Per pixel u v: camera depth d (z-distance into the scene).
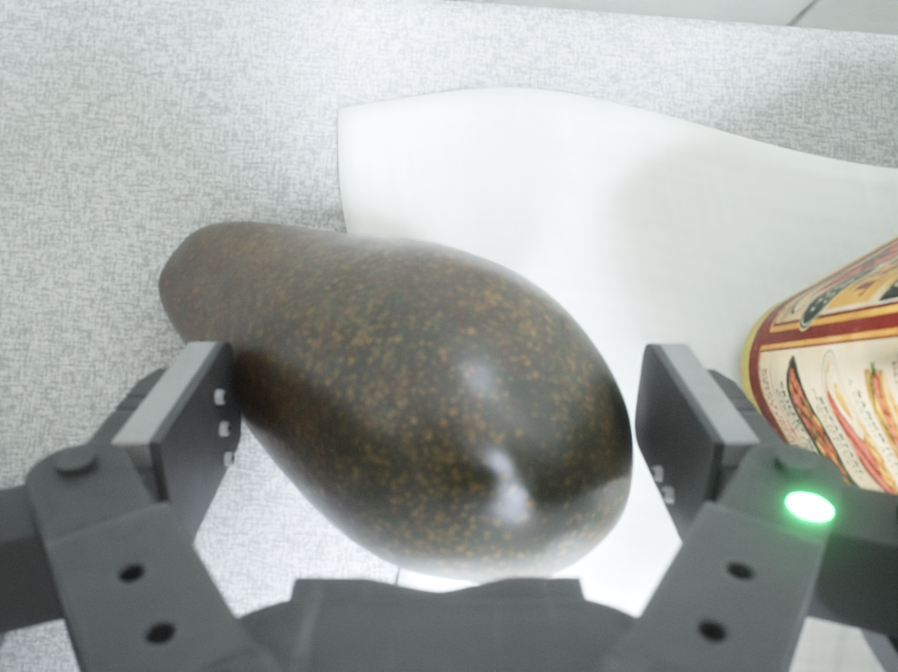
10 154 0.184
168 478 0.103
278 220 0.186
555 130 0.190
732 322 0.190
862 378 0.135
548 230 0.189
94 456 0.092
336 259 0.136
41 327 0.181
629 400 0.187
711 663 0.059
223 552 0.180
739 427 0.104
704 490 0.104
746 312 0.190
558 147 0.190
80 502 0.085
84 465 0.090
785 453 0.094
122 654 0.059
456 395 0.112
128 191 0.185
